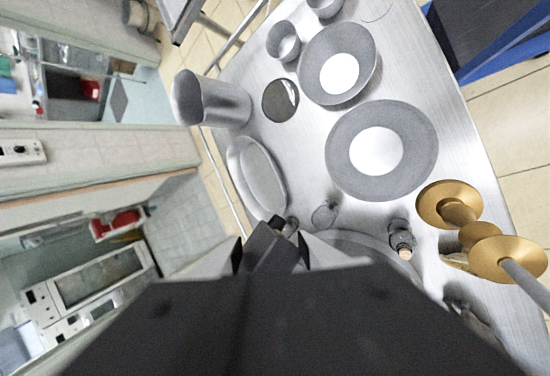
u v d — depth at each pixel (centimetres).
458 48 53.8
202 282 5.7
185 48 169.9
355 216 34.9
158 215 305.8
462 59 53.9
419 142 24.2
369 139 30.1
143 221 324.9
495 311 25.4
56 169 102.1
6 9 102.3
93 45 147.8
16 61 218.9
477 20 49.6
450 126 23.8
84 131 119.6
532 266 12.4
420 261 30.1
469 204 23.5
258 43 37.1
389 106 24.1
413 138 25.0
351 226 35.9
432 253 28.8
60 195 109.5
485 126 74.0
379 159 30.0
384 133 28.6
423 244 29.3
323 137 34.7
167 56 188.9
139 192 182.8
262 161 44.0
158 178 167.1
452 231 26.5
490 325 25.9
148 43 189.0
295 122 37.2
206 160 192.1
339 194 35.7
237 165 47.5
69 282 298.2
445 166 25.2
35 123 99.5
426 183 27.1
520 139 68.6
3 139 85.6
